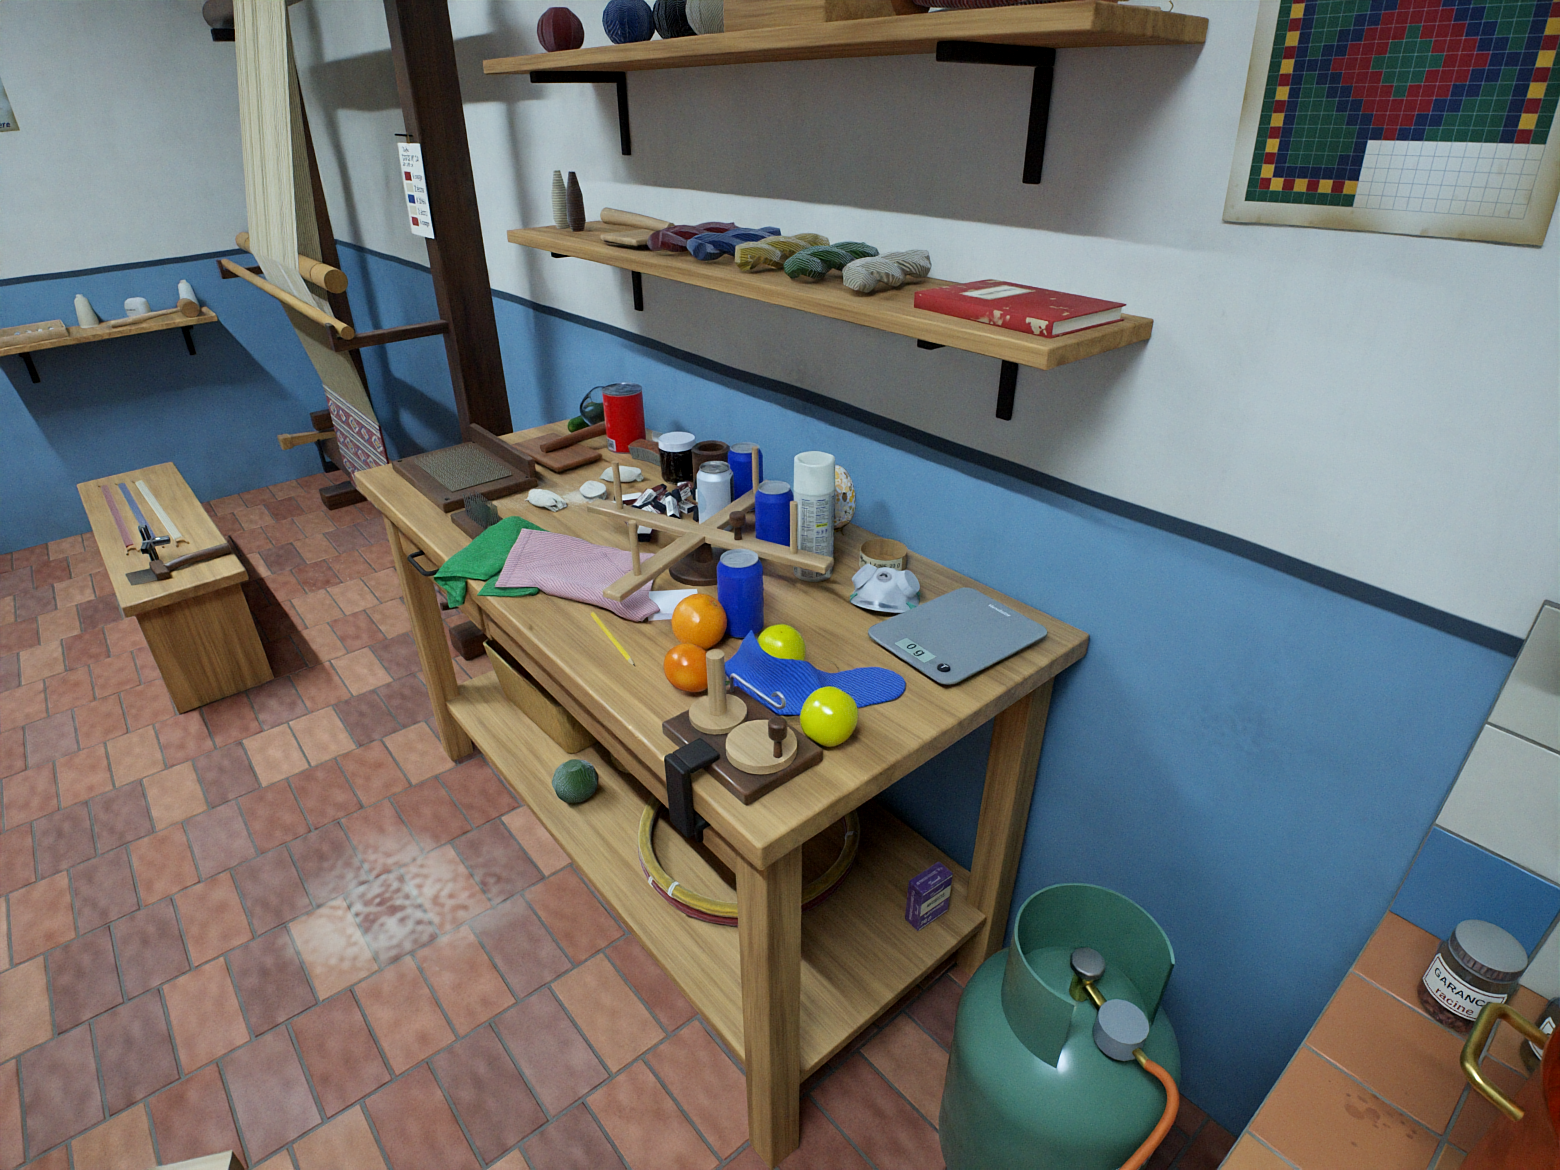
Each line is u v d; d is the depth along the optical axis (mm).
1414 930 1009
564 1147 1362
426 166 2000
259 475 3734
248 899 1794
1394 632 943
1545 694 834
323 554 3192
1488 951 859
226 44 3085
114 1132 1363
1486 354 797
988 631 1238
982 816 1457
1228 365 991
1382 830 1023
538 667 1409
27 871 1849
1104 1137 1016
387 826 1984
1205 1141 1357
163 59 2982
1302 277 899
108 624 2769
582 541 1487
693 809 1035
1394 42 768
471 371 2262
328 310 2414
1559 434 772
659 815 1743
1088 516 1207
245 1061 1480
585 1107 1420
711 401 1830
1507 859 910
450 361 2278
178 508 2627
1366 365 880
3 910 1754
